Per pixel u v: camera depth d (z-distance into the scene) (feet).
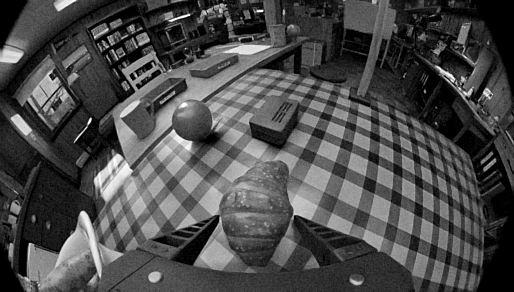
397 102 4.296
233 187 0.485
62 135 3.608
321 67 3.298
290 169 0.651
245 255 0.375
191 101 0.705
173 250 0.191
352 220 0.445
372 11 4.275
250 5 10.901
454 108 1.140
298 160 0.674
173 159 0.811
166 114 1.346
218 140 0.847
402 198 0.417
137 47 5.384
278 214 0.408
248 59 2.027
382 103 0.848
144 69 6.504
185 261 0.203
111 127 5.049
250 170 0.562
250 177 0.503
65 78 2.825
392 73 6.294
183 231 0.288
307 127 0.800
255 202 0.409
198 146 0.844
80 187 4.124
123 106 2.057
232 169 0.703
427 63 2.156
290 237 0.464
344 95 0.961
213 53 2.865
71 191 2.285
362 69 6.630
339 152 0.657
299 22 6.002
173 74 2.390
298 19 5.879
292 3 11.898
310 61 6.640
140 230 0.535
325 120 0.815
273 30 2.134
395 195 0.440
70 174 3.811
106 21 3.207
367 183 0.521
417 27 3.636
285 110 0.735
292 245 0.443
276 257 0.425
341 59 7.844
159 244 0.199
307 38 2.953
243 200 0.416
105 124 4.674
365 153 0.619
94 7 2.073
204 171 0.721
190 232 0.288
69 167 3.982
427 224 0.281
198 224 0.365
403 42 5.024
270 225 0.387
